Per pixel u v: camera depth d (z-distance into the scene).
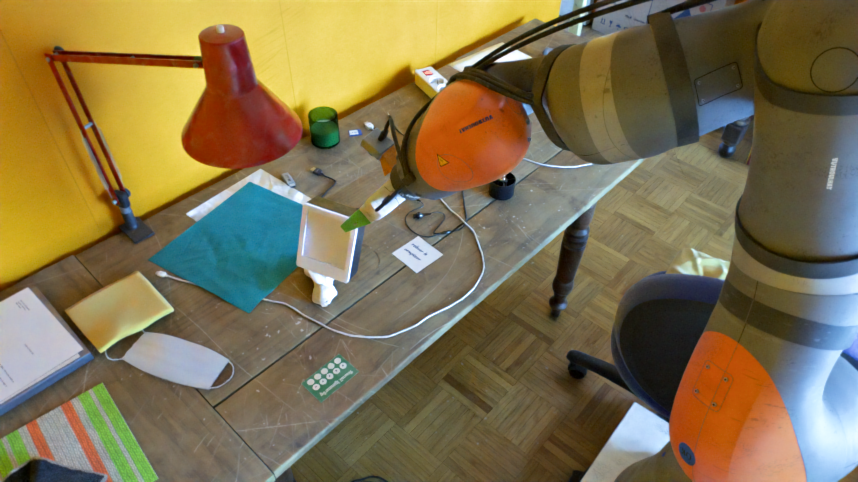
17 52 1.002
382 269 1.241
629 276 2.251
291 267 1.234
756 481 0.636
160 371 1.047
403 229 1.327
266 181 1.426
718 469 0.646
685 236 2.415
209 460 0.944
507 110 0.701
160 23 1.161
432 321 1.152
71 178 1.177
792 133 0.490
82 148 1.164
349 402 1.025
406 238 1.308
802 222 0.541
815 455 0.625
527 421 1.817
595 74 0.605
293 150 1.515
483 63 0.742
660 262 2.308
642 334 1.214
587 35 3.628
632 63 0.586
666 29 0.591
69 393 1.018
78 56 0.990
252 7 1.295
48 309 1.114
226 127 0.904
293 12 1.382
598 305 2.147
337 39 1.523
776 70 0.481
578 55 0.629
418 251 1.281
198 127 0.918
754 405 0.613
